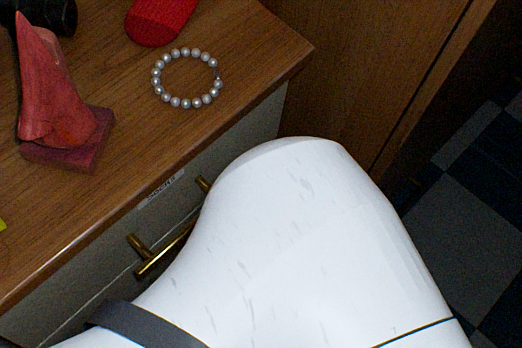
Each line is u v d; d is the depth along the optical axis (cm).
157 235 61.4
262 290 23.0
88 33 53.1
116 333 22.7
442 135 112.4
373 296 23.7
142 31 52.1
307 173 26.7
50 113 39.7
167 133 48.8
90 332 23.8
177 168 48.8
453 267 136.6
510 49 91.0
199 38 53.9
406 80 58.5
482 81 93.2
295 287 23.5
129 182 46.4
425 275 26.1
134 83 51.0
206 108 50.3
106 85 50.6
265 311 22.9
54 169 46.4
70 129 41.9
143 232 57.4
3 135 47.5
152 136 48.6
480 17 47.2
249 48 53.8
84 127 43.2
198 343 21.3
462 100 89.1
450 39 51.1
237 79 52.1
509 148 153.7
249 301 22.7
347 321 23.2
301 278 23.7
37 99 38.4
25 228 43.9
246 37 54.4
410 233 139.9
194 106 49.8
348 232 25.0
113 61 51.9
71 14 52.1
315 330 23.1
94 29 53.4
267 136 67.2
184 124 49.4
